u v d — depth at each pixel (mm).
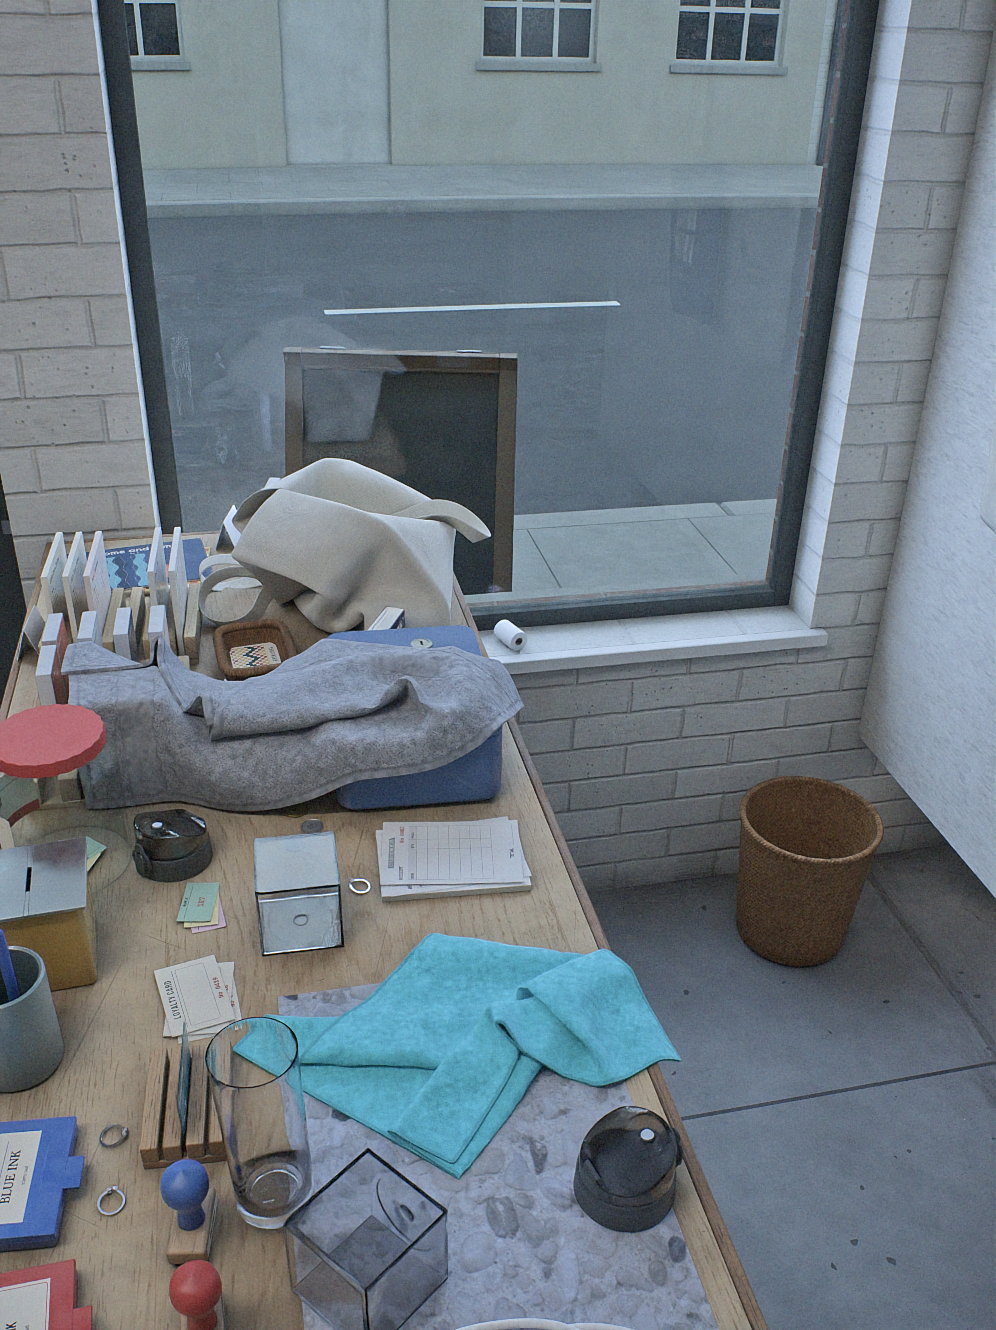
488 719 1268
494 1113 941
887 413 2121
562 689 2268
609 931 2437
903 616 2259
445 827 1256
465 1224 861
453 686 1296
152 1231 850
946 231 1973
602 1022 1022
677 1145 888
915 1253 1817
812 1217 1870
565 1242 850
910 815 2633
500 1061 976
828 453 2181
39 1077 958
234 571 1649
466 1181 893
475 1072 970
